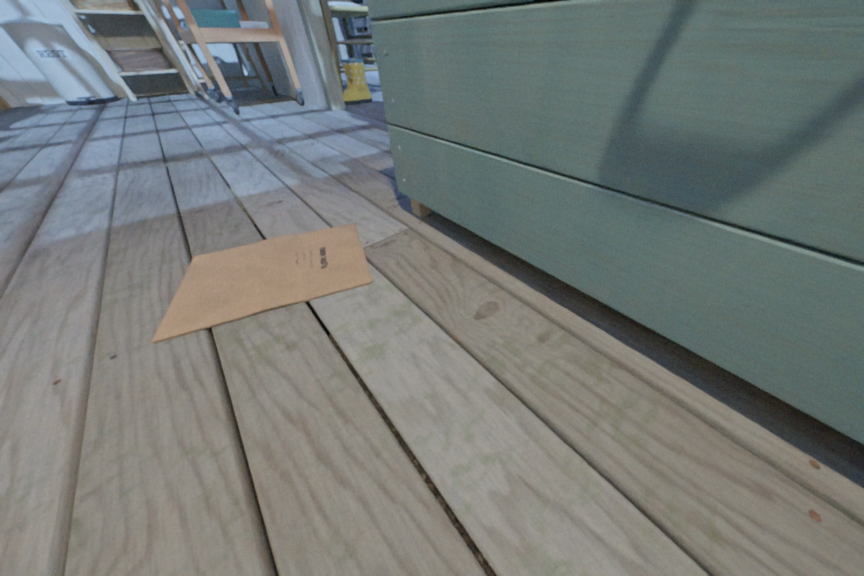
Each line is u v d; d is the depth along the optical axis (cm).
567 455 24.4
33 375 31.3
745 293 21.1
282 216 59.3
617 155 23.1
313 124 126.9
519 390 29.0
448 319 36.6
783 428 25.7
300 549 20.1
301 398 28.7
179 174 80.0
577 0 20.2
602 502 21.9
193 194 69.0
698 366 30.7
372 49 433.7
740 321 22.2
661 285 25.5
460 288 41.1
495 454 24.5
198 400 28.8
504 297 39.5
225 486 23.1
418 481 23.1
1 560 20.0
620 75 20.4
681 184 20.8
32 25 156.7
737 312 22.0
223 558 19.9
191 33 125.9
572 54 22.0
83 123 138.1
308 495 22.5
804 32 14.0
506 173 32.8
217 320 36.4
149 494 22.8
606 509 21.6
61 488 23.2
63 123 139.3
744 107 16.7
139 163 88.0
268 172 80.0
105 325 36.8
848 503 21.5
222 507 22.1
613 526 20.8
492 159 33.4
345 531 20.8
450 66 31.4
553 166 27.8
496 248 48.7
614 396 28.3
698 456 24.2
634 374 30.8
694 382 29.3
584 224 28.4
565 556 19.6
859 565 19.1
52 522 21.5
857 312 17.3
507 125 29.5
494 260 46.1
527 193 31.9
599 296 31.3
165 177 78.4
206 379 30.6
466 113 32.9
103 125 133.5
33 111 168.2
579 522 21.0
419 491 22.6
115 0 170.6
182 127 126.9
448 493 22.5
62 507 22.4
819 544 19.9
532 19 22.9
